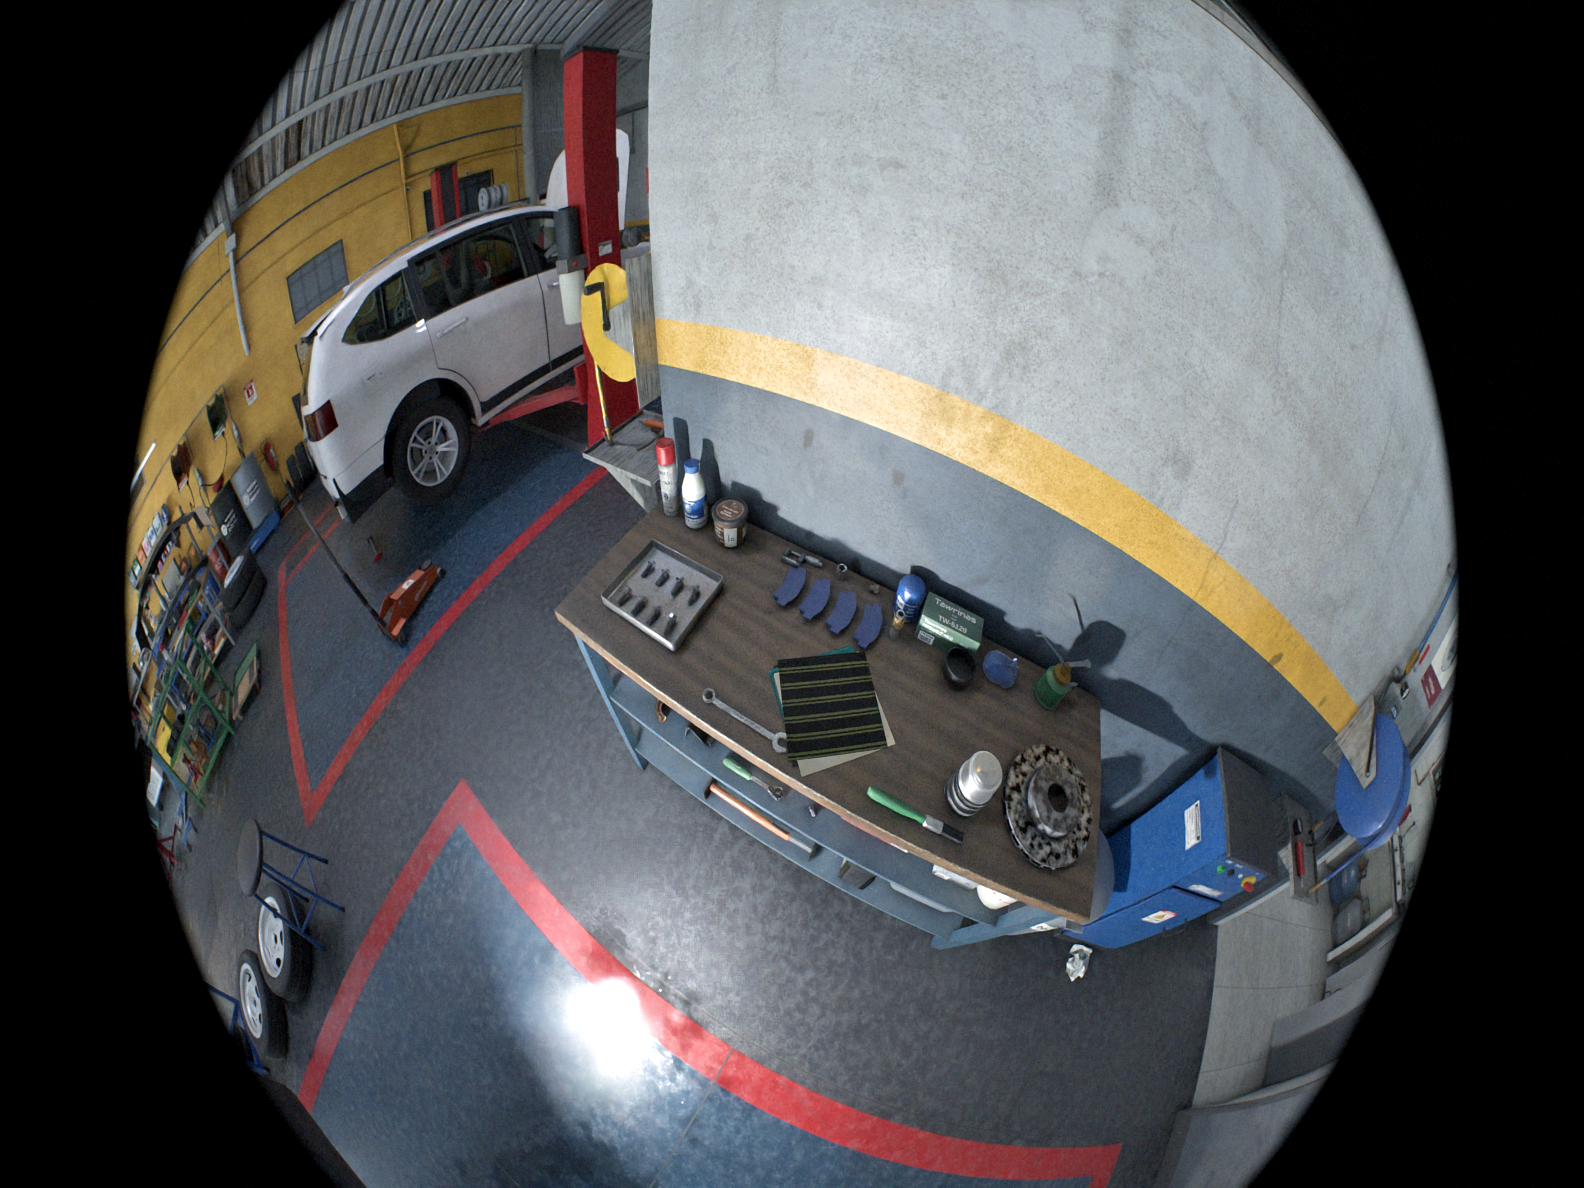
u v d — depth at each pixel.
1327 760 0.402
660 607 0.972
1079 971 1.068
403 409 1.753
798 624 0.998
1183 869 0.680
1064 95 0.292
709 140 0.609
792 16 0.375
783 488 1.095
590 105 1.398
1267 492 0.402
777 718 0.843
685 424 1.130
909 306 0.676
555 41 2.698
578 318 2.226
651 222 0.784
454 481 2.367
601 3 2.329
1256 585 0.494
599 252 2.105
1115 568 0.724
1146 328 0.449
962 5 0.260
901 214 0.575
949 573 0.981
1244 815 0.558
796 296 0.769
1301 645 0.431
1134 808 1.044
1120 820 1.112
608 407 2.803
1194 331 0.387
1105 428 0.595
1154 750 0.885
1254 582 0.496
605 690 1.199
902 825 0.716
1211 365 0.393
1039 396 0.642
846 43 0.391
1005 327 0.607
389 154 2.021
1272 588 0.463
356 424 1.401
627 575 1.047
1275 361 0.281
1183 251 0.326
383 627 1.664
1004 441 0.731
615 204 2.009
